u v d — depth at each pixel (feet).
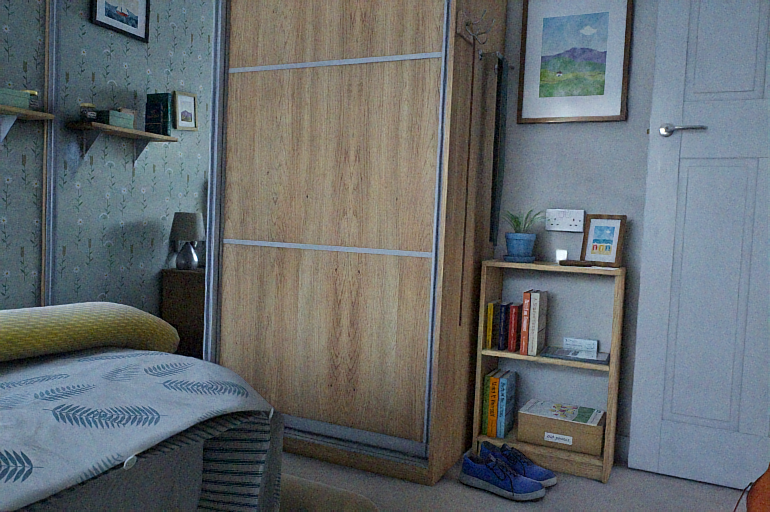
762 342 7.113
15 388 2.750
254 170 8.181
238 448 3.362
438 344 6.918
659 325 7.567
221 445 3.385
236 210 8.324
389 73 7.316
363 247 7.527
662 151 7.499
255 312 8.238
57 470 2.257
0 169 9.067
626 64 7.854
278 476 3.559
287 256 7.998
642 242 7.628
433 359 7.176
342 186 7.627
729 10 7.171
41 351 3.246
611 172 8.058
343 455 7.477
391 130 7.326
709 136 7.282
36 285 9.690
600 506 6.693
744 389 7.203
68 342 3.327
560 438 7.624
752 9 7.074
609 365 7.306
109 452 2.432
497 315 8.164
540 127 8.427
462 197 7.321
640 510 6.639
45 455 2.288
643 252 7.621
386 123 7.351
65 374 2.996
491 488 6.896
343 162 7.611
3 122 8.991
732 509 6.763
